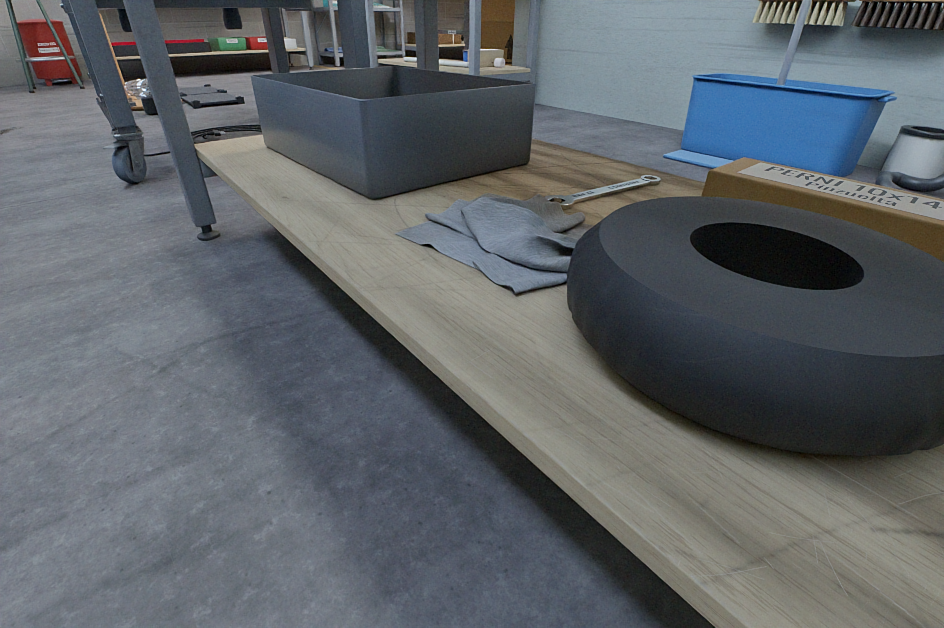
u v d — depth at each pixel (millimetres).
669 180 672
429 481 439
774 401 211
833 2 1346
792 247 329
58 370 571
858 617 174
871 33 1356
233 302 715
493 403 276
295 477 441
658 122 1995
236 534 391
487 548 383
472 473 448
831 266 306
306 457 462
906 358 201
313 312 692
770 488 225
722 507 216
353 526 399
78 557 369
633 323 251
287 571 365
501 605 345
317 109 608
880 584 184
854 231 319
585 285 289
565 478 238
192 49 3666
